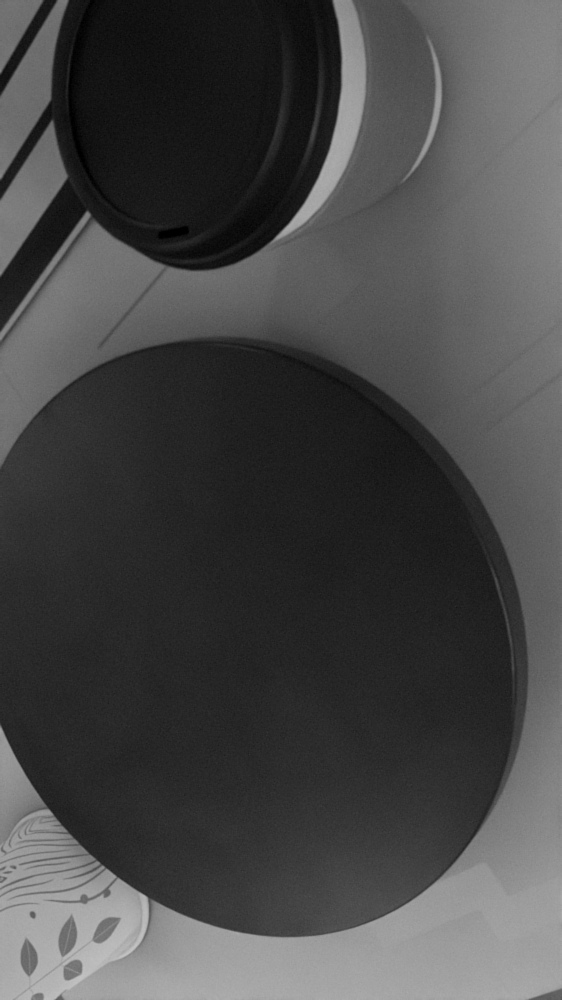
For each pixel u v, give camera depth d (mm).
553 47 265
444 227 298
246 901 400
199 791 387
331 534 313
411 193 298
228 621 346
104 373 327
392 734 335
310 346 333
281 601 333
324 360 300
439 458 291
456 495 289
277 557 326
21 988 440
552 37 264
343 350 329
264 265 329
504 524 329
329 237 315
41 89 336
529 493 320
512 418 313
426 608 309
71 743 409
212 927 478
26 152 349
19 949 439
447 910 407
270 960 469
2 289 378
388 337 320
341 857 368
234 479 321
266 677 349
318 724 347
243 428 312
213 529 333
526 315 298
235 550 333
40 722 412
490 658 306
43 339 381
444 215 296
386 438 292
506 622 299
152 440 329
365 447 296
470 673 311
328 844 368
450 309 307
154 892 424
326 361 300
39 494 361
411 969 430
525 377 306
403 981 435
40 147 346
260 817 378
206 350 306
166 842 407
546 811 367
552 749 355
